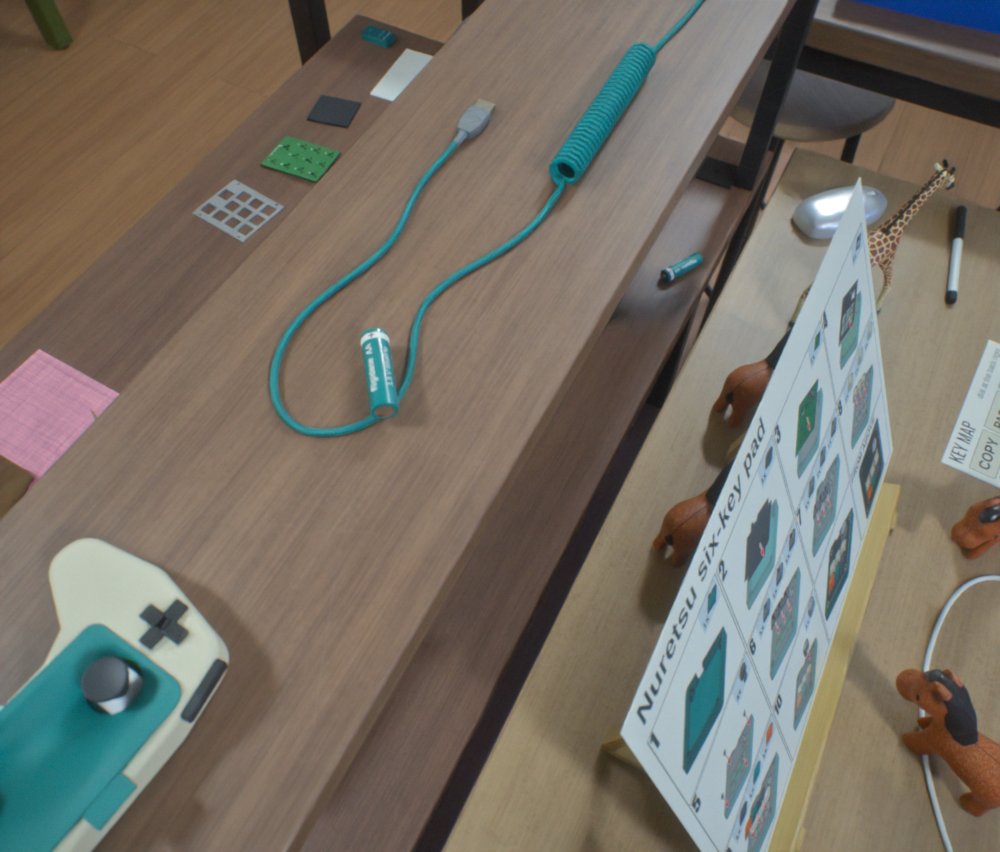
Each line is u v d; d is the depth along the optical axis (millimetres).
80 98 2258
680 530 695
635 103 570
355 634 371
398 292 477
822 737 643
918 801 639
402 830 639
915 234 956
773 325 883
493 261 492
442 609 731
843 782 645
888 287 852
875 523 744
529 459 814
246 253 950
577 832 623
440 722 681
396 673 371
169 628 347
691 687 452
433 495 408
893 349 868
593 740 657
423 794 653
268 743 346
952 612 719
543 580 747
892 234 795
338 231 502
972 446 807
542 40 605
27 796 313
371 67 1132
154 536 394
